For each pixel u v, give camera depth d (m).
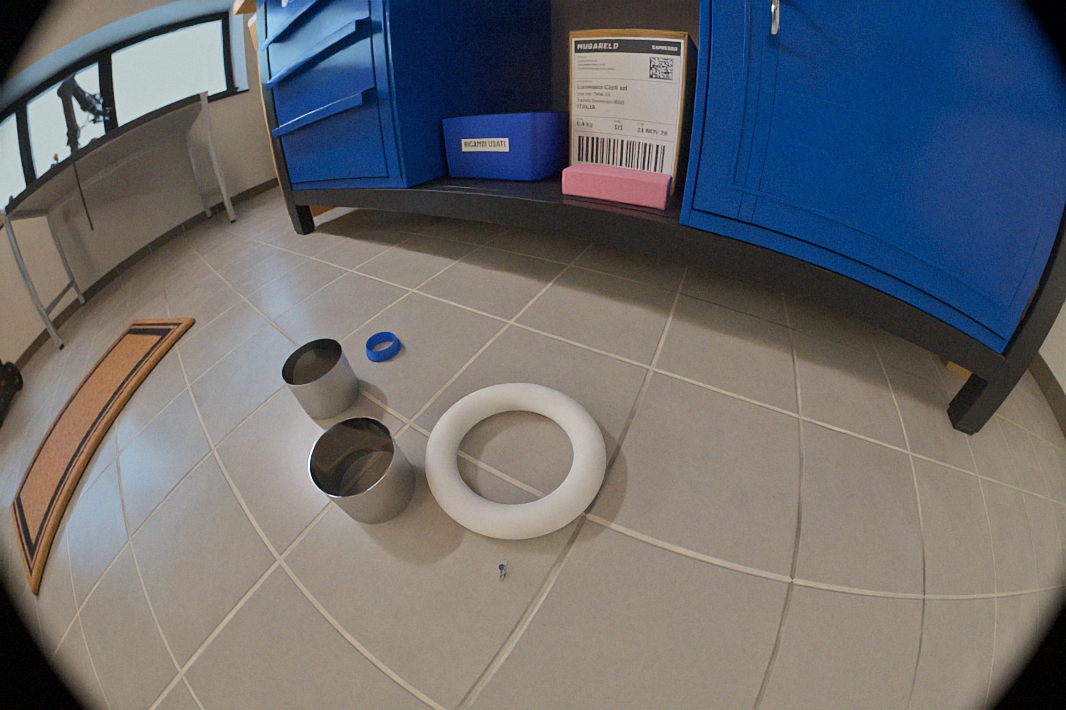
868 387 0.344
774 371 0.388
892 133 0.166
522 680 0.150
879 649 0.089
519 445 0.322
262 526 0.223
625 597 0.201
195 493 0.227
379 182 0.575
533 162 0.502
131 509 0.171
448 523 0.255
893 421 0.288
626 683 0.143
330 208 1.099
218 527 0.206
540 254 0.664
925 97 0.115
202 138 1.359
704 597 0.190
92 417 0.238
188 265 0.853
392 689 0.132
